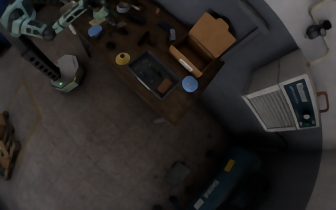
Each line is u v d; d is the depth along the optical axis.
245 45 0.703
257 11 0.452
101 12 0.450
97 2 0.395
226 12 0.606
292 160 0.831
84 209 0.991
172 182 1.456
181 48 0.842
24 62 1.006
